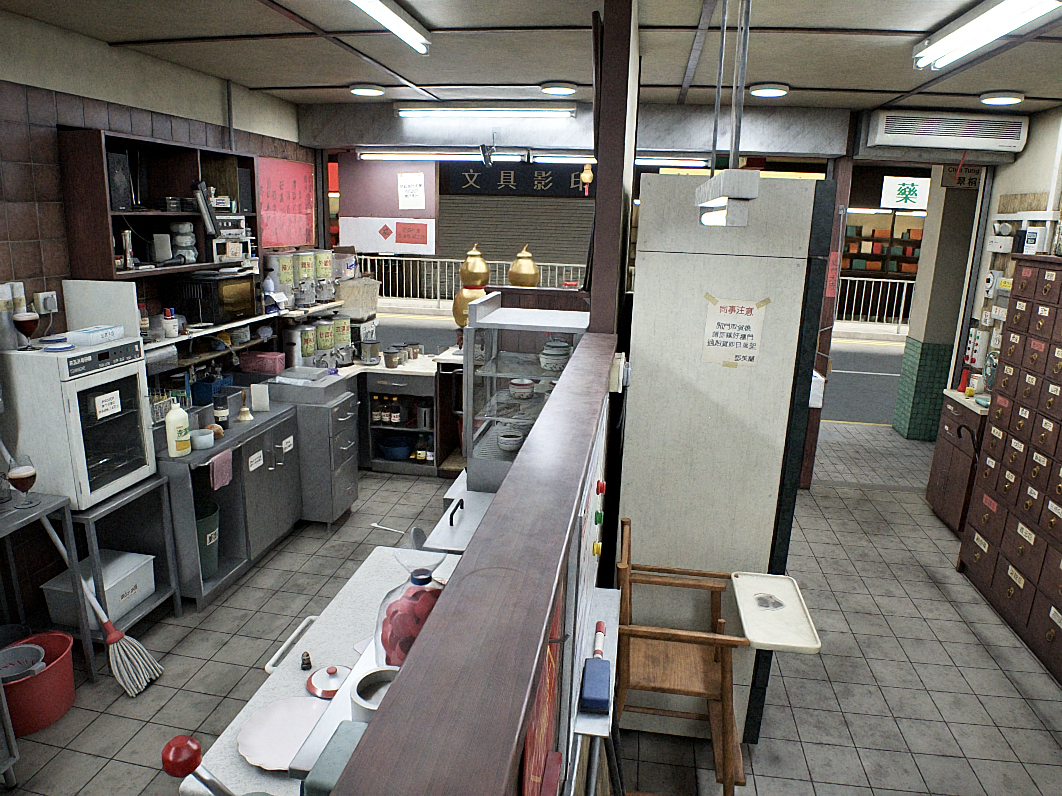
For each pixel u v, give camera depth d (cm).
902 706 271.6
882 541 420.8
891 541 420.9
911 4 224.2
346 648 160.3
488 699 49.6
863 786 230.8
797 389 213.4
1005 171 431.2
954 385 482.5
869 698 276.6
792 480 220.4
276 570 366.3
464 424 257.9
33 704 238.2
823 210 199.7
